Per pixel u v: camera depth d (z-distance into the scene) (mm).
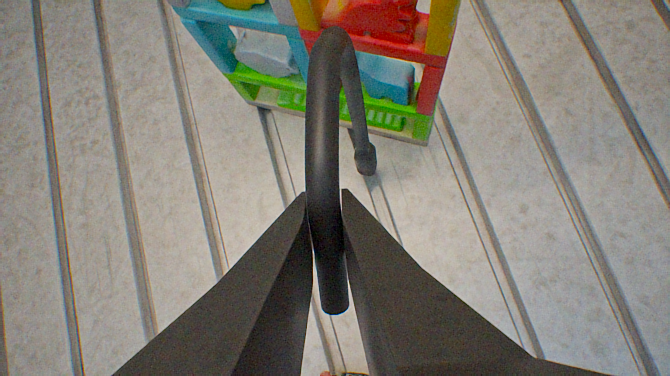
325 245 97
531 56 303
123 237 313
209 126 325
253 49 242
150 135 330
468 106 300
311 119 92
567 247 269
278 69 254
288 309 78
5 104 357
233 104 326
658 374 246
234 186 310
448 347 53
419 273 67
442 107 304
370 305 65
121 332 296
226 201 308
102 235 316
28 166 339
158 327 293
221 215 306
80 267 312
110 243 313
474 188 288
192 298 295
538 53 303
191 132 339
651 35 294
